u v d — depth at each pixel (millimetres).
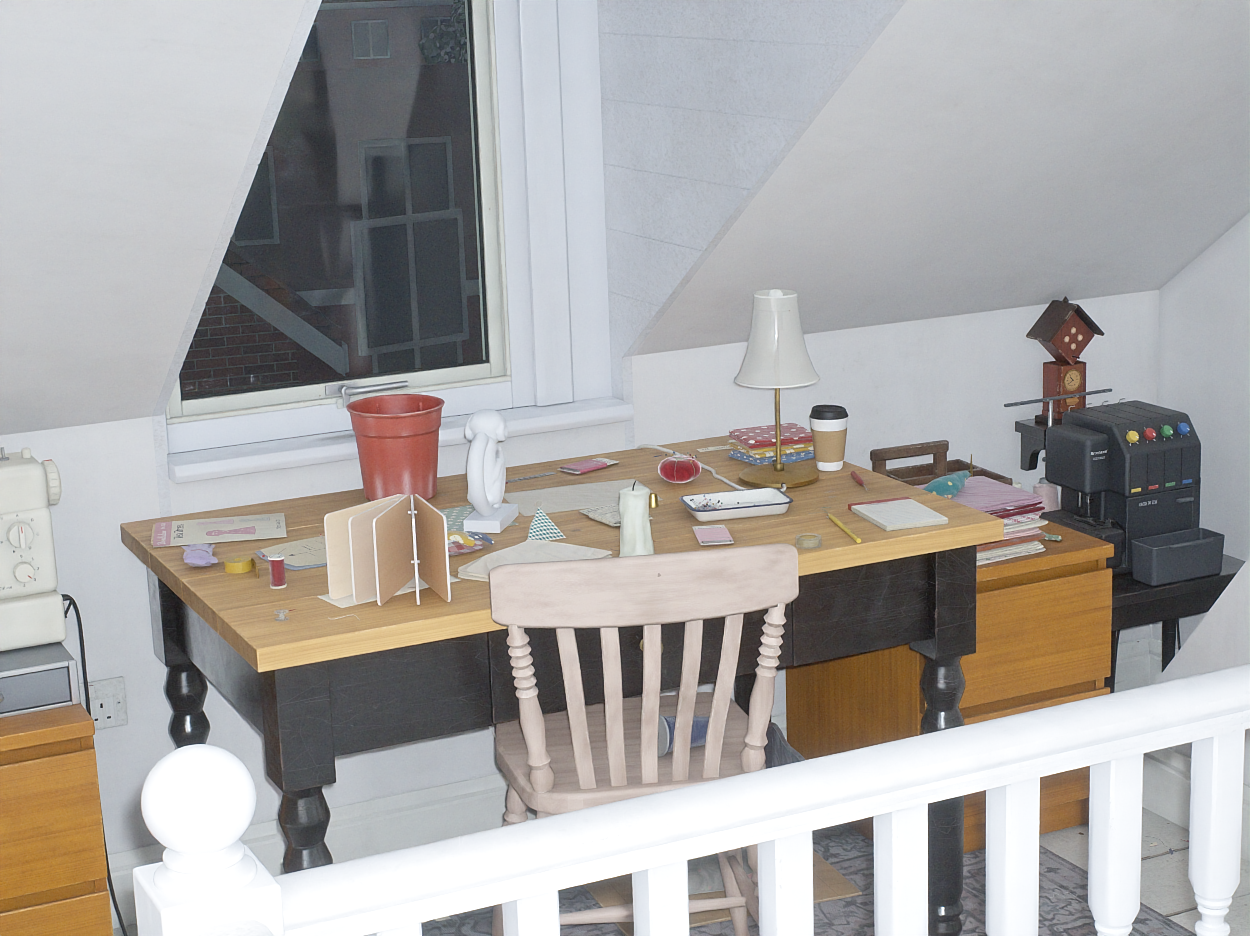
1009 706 3911
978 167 3686
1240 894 3768
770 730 3990
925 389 4331
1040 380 4449
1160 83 3581
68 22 2547
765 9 3389
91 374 3445
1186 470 4160
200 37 2655
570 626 3004
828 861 3949
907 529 3412
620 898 3817
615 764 3126
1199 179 4025
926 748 1889
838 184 3588
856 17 3160
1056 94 3506
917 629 3485
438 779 4033
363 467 3685
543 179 3925
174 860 1611
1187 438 4158
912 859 1899
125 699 3733
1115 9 3286
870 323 4232
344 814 3950
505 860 1710
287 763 3034
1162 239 4263
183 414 3759
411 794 4006
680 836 1775
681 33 3647
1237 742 2038
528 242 3949
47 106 2699
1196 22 3408
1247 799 3881
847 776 1843
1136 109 3651
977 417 4399
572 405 4016
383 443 3640
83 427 3618
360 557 3126
